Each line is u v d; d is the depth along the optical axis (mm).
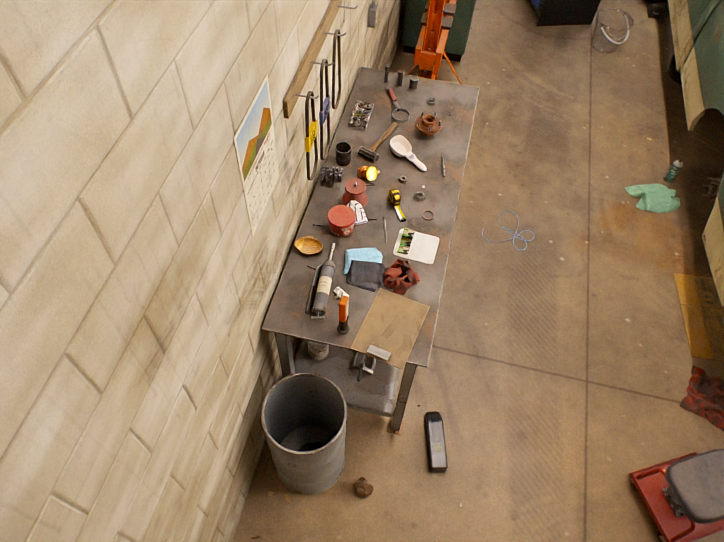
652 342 3412
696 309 3543
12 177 827
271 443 2412
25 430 980
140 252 1245
